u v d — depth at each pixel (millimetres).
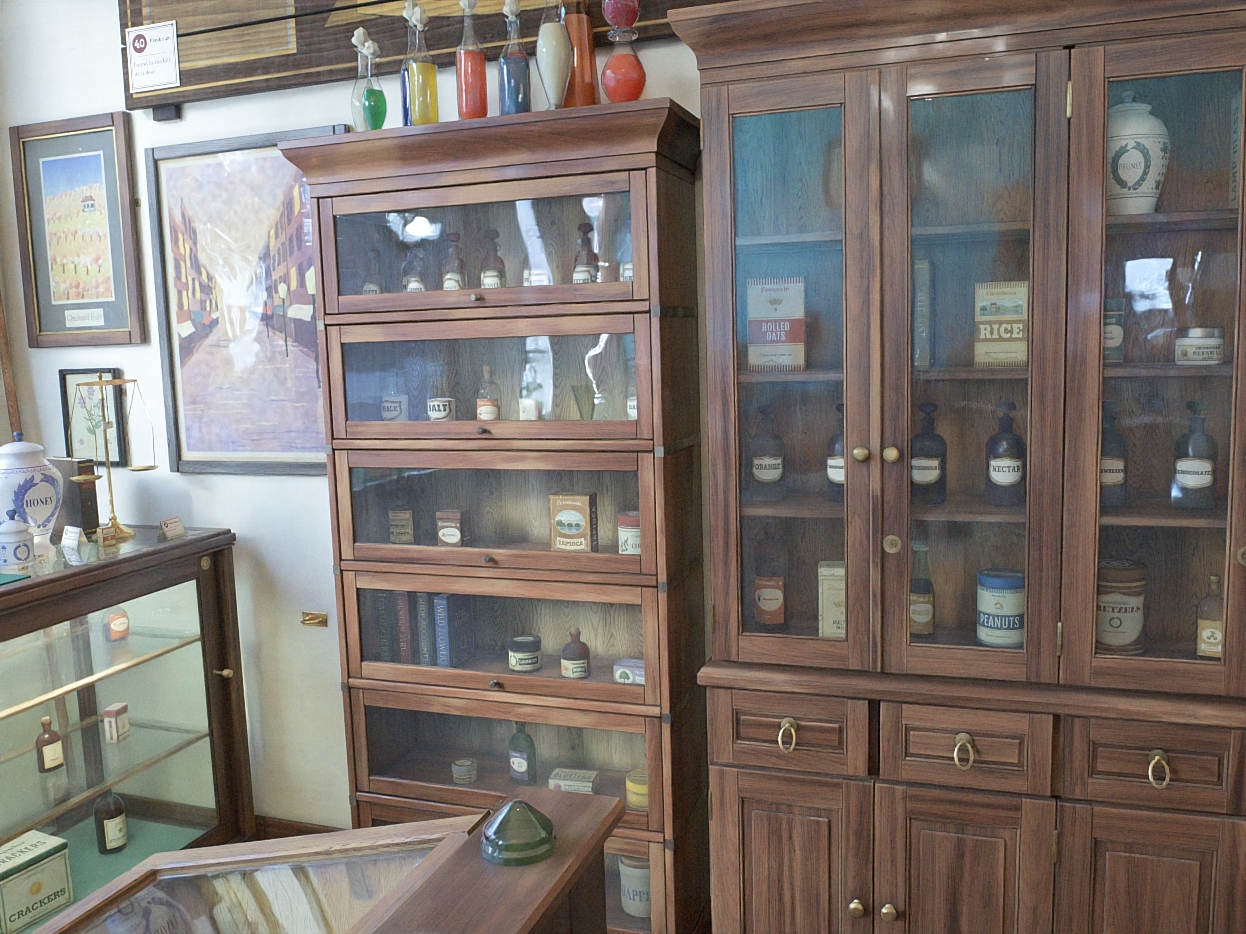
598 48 2442
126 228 2939
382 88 2642
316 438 2830
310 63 2649
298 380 2826
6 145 3081
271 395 2861
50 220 3047
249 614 2994
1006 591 2138
